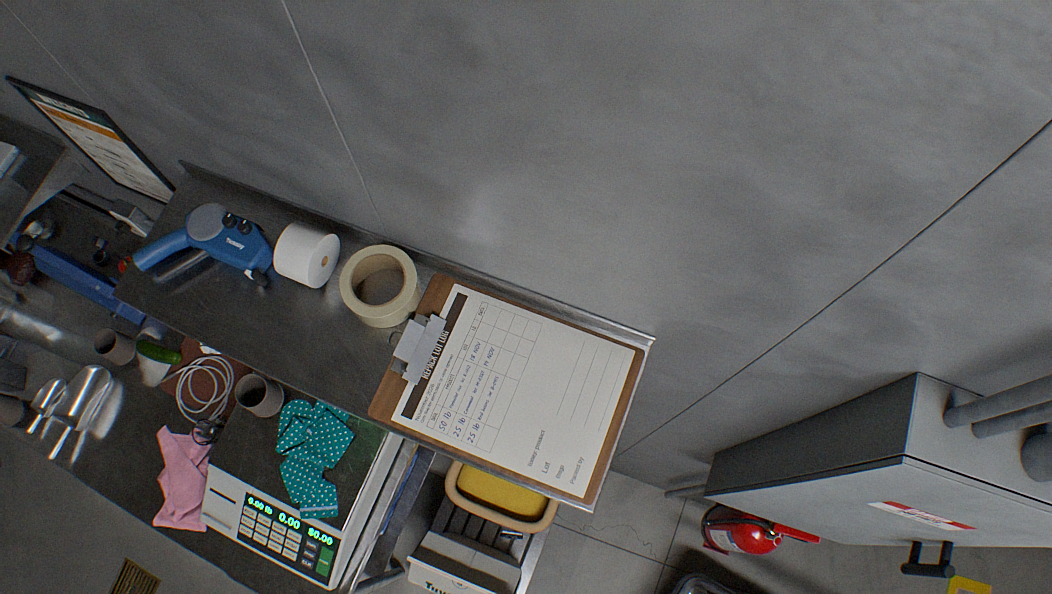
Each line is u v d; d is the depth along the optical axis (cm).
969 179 34.3
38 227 165.6
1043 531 60.0
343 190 77.4
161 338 155.3
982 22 25.2
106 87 77.1
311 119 62.8
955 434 57.1
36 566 207.2
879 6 27.3
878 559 212.0
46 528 213.6
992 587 204.6
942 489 59.1
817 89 33.9
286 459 127.9
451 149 57.5
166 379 149.6
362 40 47.0
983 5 24.4
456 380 81.7
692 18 33.3
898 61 29.6
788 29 31.1
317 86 56.1
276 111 64.2
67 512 216.8
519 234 68.8
